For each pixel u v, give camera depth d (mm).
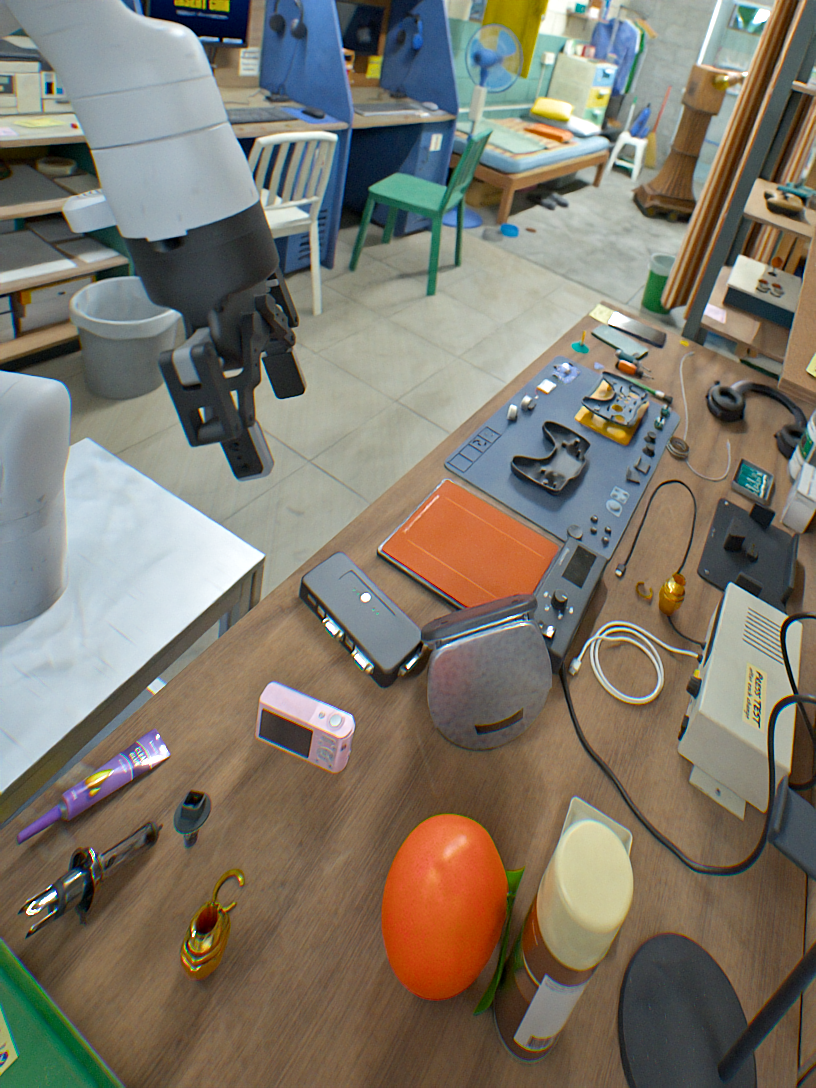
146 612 791
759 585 860
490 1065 440
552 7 5241
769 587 902
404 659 657
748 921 551
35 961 431
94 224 360
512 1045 444
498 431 1067
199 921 439
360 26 3199
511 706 618
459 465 969
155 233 325
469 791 586
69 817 491
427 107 3359
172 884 481
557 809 590
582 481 1007
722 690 662
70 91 305
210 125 334
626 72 6124
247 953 459
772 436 1279
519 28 4108
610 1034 468
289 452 1858
